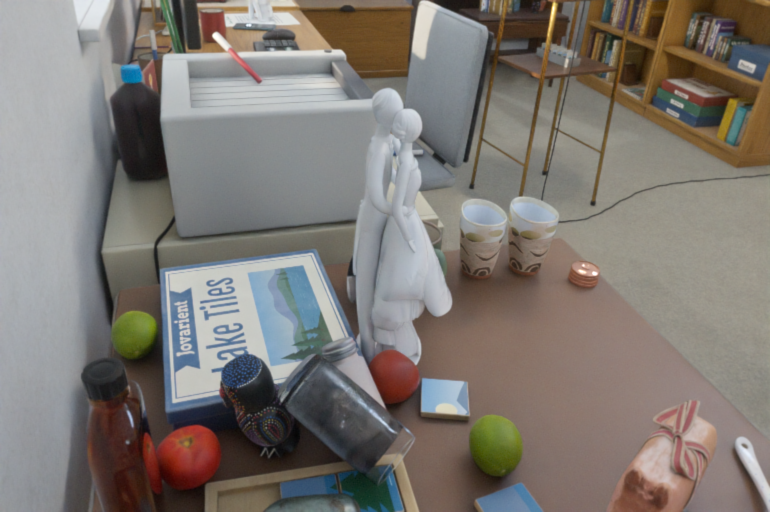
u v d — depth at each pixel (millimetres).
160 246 1019
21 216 650
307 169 1025
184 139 942
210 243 1041
